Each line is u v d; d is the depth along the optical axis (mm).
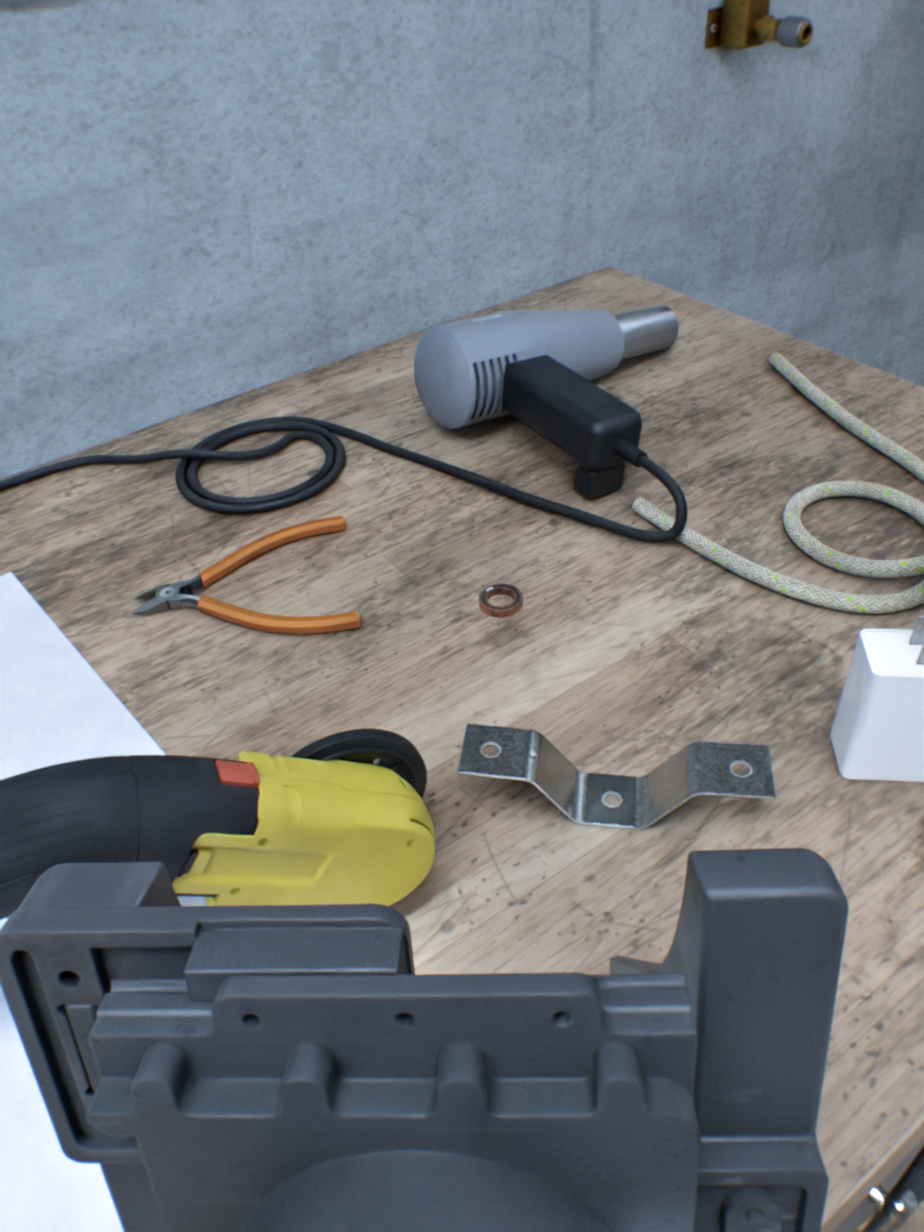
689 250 1025
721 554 563
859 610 522
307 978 120
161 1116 120
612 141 889
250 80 674
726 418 705
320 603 568
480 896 405
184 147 672
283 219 742
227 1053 122
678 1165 118
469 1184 116
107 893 139
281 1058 122
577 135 863
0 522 665
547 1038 118
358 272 805
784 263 1130
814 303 1207
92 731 497
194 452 695
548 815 436
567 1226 117
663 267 1015
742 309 1129
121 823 299
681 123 926
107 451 733
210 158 686
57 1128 148
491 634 536
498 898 404
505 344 670
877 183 1156
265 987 119
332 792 346
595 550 590
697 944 137
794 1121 148
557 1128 117
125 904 136
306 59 689
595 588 561
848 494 611
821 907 130
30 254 649
